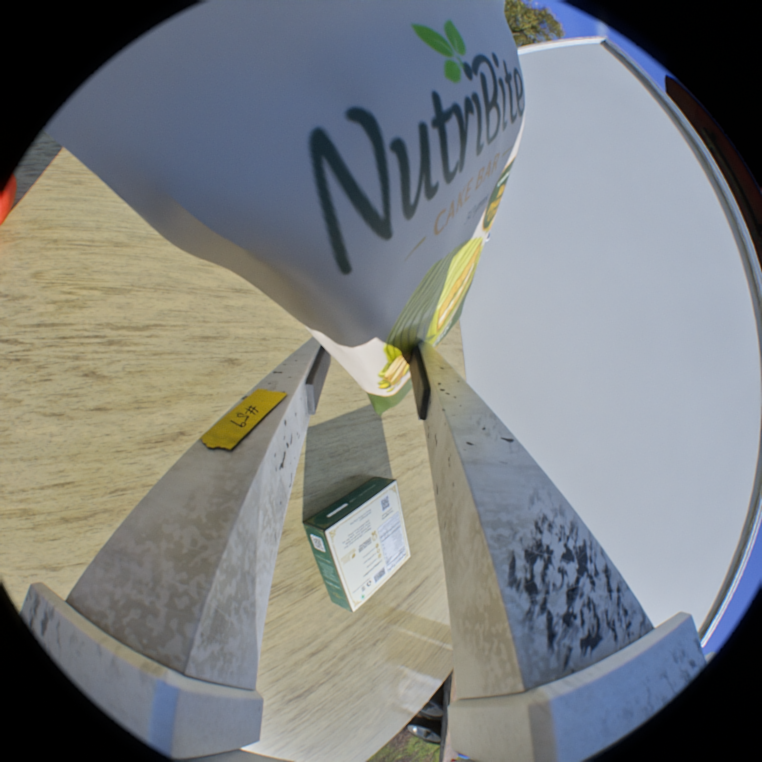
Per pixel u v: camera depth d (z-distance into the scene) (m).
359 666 0.326
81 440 0.137
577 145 0.425
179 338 0.211
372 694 0.335
